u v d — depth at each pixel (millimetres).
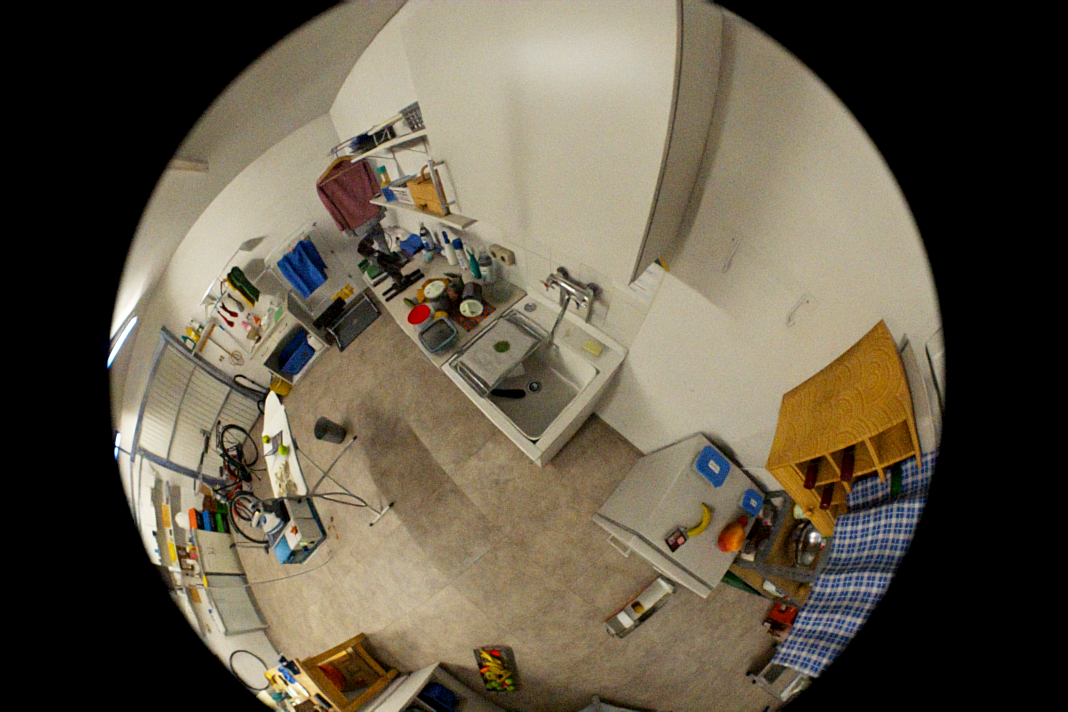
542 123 217
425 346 1012
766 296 354
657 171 187
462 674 813
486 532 1459
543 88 159
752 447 662
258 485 1569
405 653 881
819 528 214
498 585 1263
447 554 1383
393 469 1702
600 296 850
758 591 508
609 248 343
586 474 1600
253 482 1581
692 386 780
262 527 482
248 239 982
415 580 1270
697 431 919
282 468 832
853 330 160
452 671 824
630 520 864
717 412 743
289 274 1335
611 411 1496
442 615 1128
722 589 958
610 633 983
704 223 373
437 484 1637
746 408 604
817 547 257
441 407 1925
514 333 1075
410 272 1416
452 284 1152
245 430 1703
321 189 950
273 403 1078
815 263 193
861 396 124
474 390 968
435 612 1138
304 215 1424
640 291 687
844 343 196
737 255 359
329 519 1474
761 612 651
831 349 239
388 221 1980
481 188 422
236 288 982
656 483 934
